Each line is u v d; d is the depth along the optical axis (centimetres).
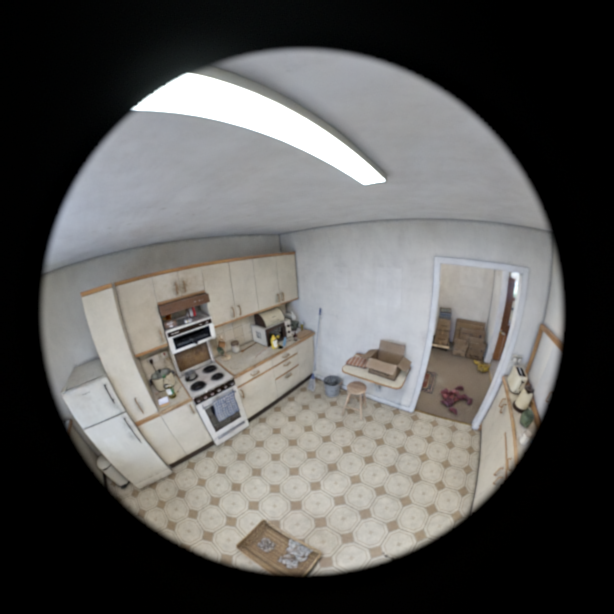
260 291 254.0
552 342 69.3
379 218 183.1
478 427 152.7
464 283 334.7
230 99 19.1
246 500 127.7
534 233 80.4
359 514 107.4
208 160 45.1
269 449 195.6
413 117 25.6
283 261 276.9
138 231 99.7
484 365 258.8
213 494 128.7
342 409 254.7
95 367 108.0
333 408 258.9
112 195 40.0
